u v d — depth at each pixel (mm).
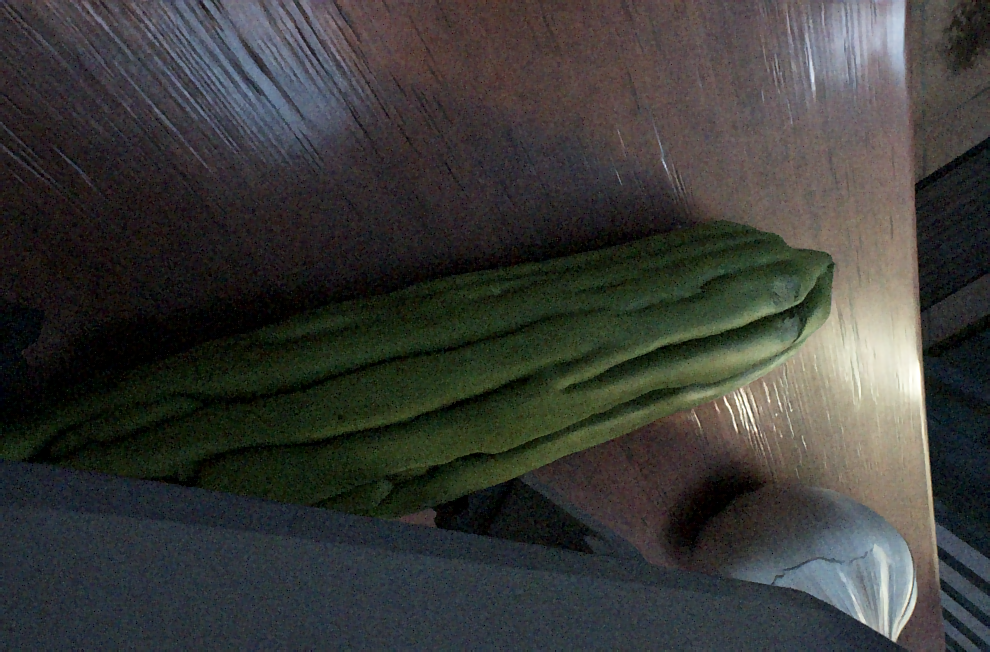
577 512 87
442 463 66
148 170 74
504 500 92
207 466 60
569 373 65
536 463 73
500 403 65
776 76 90
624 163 91
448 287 75
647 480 134
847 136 99
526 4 76
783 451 142
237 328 88
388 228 86
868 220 110
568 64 81
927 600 208
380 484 66
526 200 90
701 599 59
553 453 73
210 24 68
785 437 139
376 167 81
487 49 77
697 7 81
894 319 127
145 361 87
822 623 72
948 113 1027
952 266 1223
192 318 86
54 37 65
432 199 86
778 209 103
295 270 86
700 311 70
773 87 91
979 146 1080
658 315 69
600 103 85
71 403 64
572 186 91
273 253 84
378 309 72
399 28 73
